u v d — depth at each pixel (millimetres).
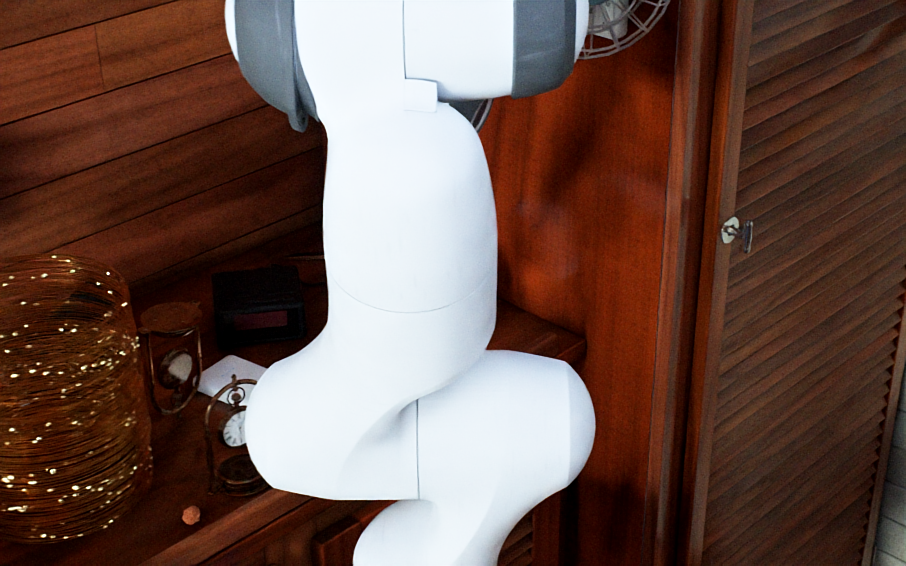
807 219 1746
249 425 1019
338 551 1528
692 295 1643
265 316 1720
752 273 1705
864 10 1673
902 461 2258
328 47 819
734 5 1467
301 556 1519
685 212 1570
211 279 1781
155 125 1778
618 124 1579
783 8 1537
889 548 2340
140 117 1758
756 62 1534
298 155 1972
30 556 1394
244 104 1871
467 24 813
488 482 1001
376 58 821
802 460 1995
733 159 1566
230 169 1891
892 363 2096
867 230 1880
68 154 1700
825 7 1606
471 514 1017
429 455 992
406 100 827
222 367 1663
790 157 1664
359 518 1544
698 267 1631
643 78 1530
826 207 1773
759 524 1956
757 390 1809
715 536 1863
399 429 985
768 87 1580
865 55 1726
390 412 942
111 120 1728
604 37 1549
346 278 864
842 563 2226
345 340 916
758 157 1609
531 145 1691
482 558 1049
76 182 1722
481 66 828
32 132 1654
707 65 1502
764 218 1677
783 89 1596
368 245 831
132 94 1738
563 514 1882
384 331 881
